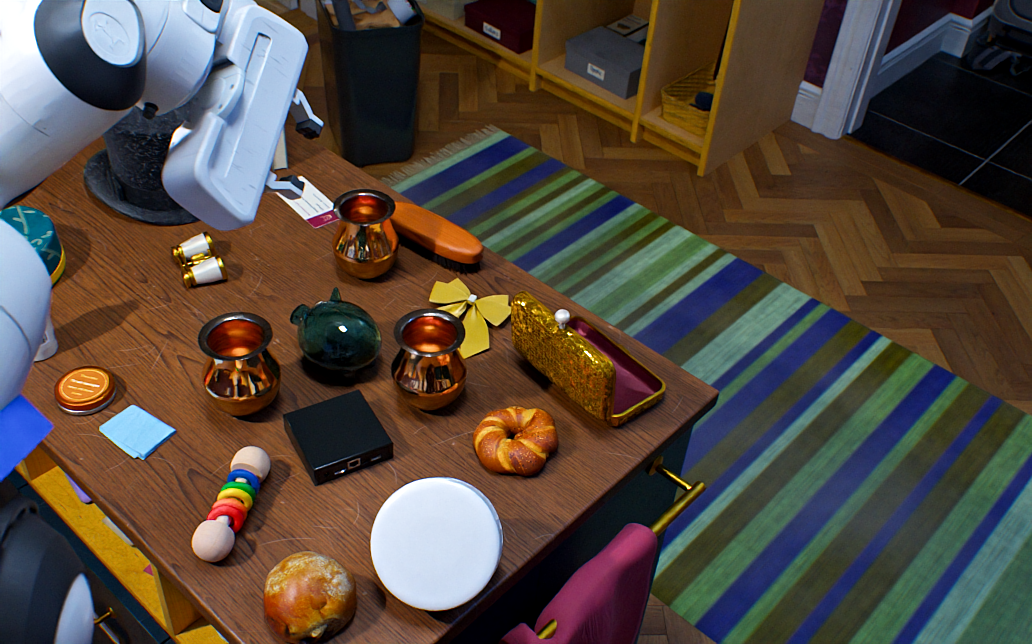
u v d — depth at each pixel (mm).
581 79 3758
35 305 582
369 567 1202
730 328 2927
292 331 1493
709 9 3574
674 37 3490
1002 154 3734
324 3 3276
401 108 3311
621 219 3288
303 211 1710
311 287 1568
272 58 928
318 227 1681
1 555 517
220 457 1311
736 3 3113
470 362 1467
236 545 1214
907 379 2813
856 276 3148
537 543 1242
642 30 3984
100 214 1672
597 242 3191
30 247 599
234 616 1144
